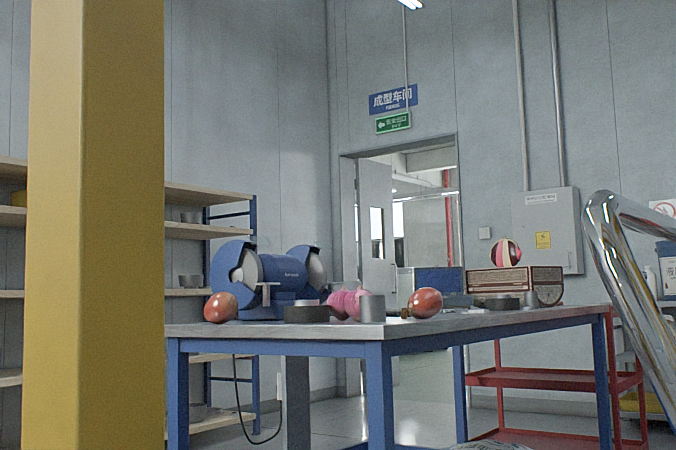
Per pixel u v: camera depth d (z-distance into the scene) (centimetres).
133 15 34.3
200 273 476.7
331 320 168.2
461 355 299.4
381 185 659.4
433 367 815.4
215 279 180.0
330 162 617.3
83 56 31.8
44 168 33.0
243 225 516.7
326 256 599.4
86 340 30.4
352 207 619.1
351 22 614.8
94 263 31.1
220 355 416.7
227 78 517.2
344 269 599.8
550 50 500.7
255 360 441.5
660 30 455.8
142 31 34.7
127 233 32.8
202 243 480.8
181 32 482.9
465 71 541.6
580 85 485.5
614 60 472.5
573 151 485.0
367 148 592.3
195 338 167.6
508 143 515.1
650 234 62.0
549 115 497.5
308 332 142.8
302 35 600.4
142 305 33.1
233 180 512.3
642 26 463.0
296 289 189.4
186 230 413.7
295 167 575.1
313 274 197.6
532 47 509.3
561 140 484.5
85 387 30.2
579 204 479.6
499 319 178.2
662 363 40.6
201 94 493.3
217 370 481.4
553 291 240.6
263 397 517.3
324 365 582.7
